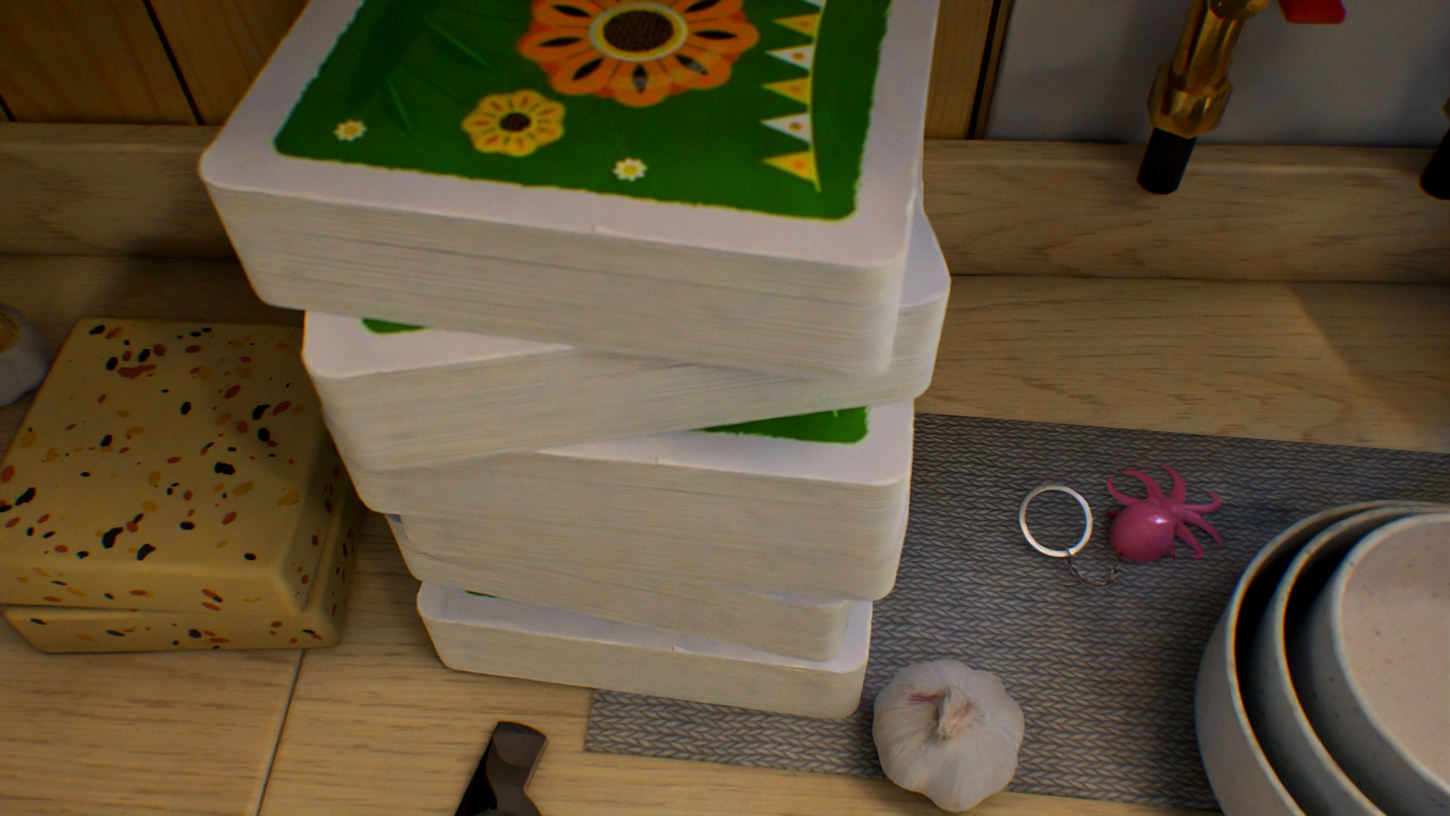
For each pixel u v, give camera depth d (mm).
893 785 419
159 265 579
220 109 542
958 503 490
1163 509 475
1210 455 504
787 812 414
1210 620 456
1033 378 533
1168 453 505
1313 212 533
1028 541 470
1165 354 542
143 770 424
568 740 430
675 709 435
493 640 419
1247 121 519
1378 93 505
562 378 292
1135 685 440
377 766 424
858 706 435
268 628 437
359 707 438
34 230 569
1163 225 542
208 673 447
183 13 502
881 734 400
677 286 261
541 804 416
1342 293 565
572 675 433
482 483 329
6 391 507
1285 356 541
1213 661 398
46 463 428
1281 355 541
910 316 296
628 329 276
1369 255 552
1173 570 470
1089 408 523
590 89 283
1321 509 487
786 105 279
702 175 264
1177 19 480
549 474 321
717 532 335
